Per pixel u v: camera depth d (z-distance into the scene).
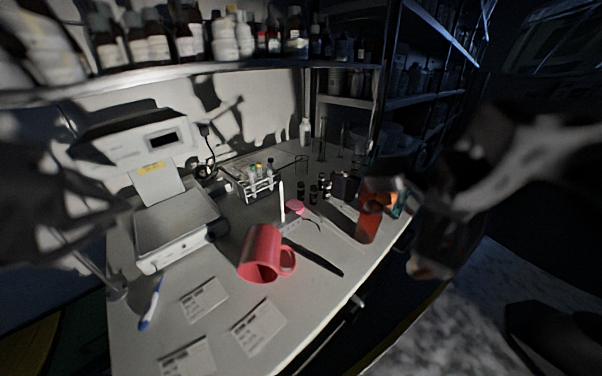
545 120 0.085
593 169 0.091
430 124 1.751
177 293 0.341
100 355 0.453
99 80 0.197
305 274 0.373
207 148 0.776
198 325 0.294
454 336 0.306
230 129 0.807
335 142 1.392
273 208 0.552
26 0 0.177
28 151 0.075
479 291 0.371
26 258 0.106
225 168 0.770
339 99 0.903
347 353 0.901
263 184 0.602
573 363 0.235
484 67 3.500
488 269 0.414
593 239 1.328
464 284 0.392
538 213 1.650
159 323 0.292
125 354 0.245
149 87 0.541
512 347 0.272
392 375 0.272
